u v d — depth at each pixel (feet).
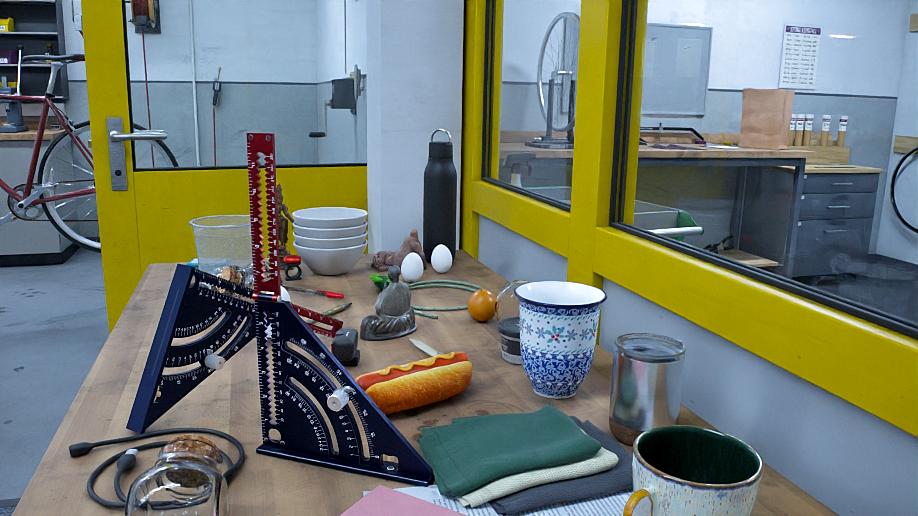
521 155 6.757
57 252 15.260
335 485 2.093
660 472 1.679
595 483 2.057
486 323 3.651
